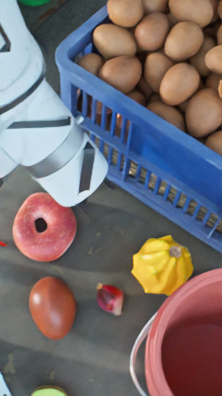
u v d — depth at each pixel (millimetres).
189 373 594
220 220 660
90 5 1964
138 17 601
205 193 619
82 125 642
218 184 590
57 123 492
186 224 690
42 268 627
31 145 486
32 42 386
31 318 588
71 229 642
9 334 569
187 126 584
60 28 1867
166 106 593
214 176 582
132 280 648
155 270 576
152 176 672
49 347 574
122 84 580
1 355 551
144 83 658
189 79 571
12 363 550
